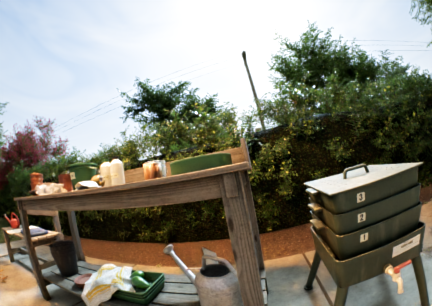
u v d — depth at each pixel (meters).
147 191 0.572
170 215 2.179
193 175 0.511
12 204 3.084
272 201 2.005
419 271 0.327
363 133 1.894
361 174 0.618
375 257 0.402
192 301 0.665
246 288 0.462
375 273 0.395
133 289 0.718
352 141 1.903
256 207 2.029
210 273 0.729
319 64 6.850
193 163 0.716
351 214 0.458
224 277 0.588
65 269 0.796
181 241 2.160
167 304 0.644
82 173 0.971
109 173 1.037
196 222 2.002
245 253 0.480
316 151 1.981
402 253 0.374
